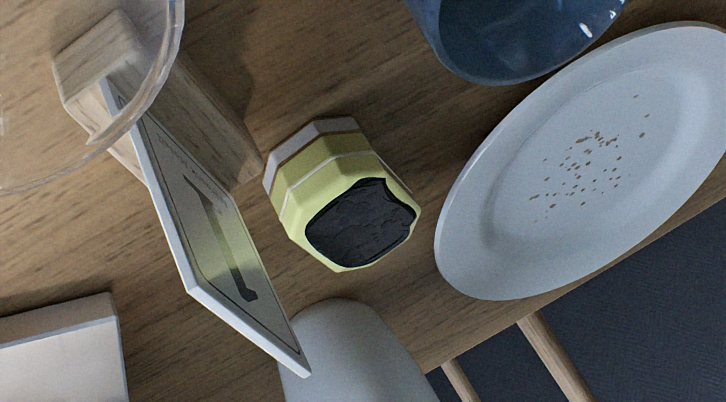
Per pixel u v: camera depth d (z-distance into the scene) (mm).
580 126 403
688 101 427
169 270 362
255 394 475
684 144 454
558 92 357
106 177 307
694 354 1058
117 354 362
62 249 324
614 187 462
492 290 464
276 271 396
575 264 489
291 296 417
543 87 350
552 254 475
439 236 398
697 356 1056
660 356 1069
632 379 1064
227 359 435
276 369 464
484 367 1125
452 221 395
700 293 1097
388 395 384
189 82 259
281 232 376
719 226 1137
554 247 475
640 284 1126
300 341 412
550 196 438
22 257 318
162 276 363
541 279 482
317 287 421
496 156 373
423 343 516
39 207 303
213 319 403
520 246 460
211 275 219
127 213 326
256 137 326
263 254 382
